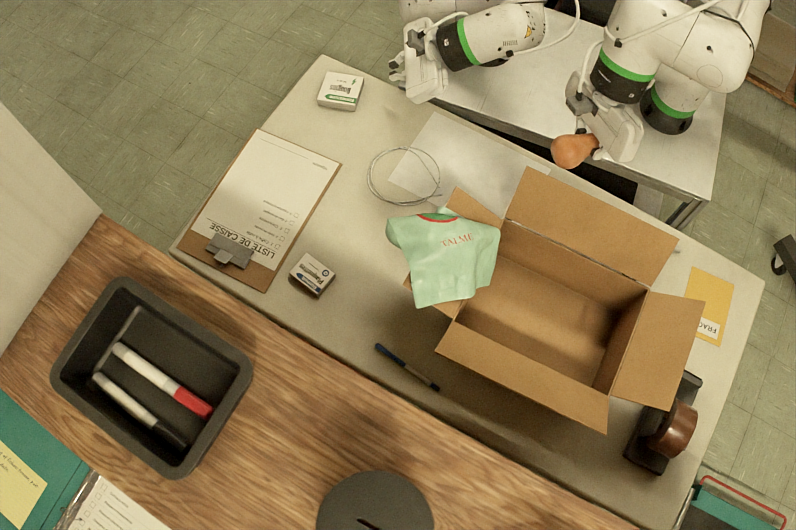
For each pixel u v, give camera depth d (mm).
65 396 578
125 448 618
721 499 1600
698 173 1467
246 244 1243
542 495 599
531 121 1521
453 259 1000
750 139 2202
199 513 594
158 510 594
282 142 1330
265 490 604
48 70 2363
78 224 689
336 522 496
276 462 614
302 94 1382
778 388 1843
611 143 1010
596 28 1641
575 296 1193
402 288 1209
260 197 1281
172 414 628
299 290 1210
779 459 1756
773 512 1551
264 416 632
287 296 1205
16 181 561
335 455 617
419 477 608
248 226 1257
